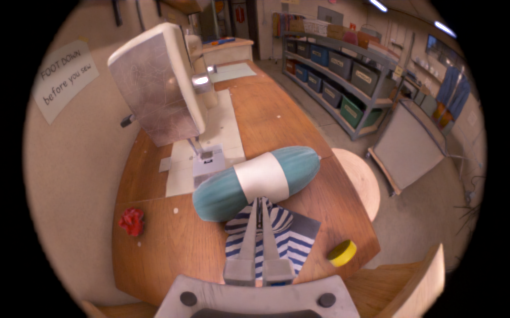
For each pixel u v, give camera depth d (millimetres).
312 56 1477
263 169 170
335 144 1250
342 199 206
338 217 188
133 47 64
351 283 132
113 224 176
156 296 97
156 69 95
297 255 158
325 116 1544
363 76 849
